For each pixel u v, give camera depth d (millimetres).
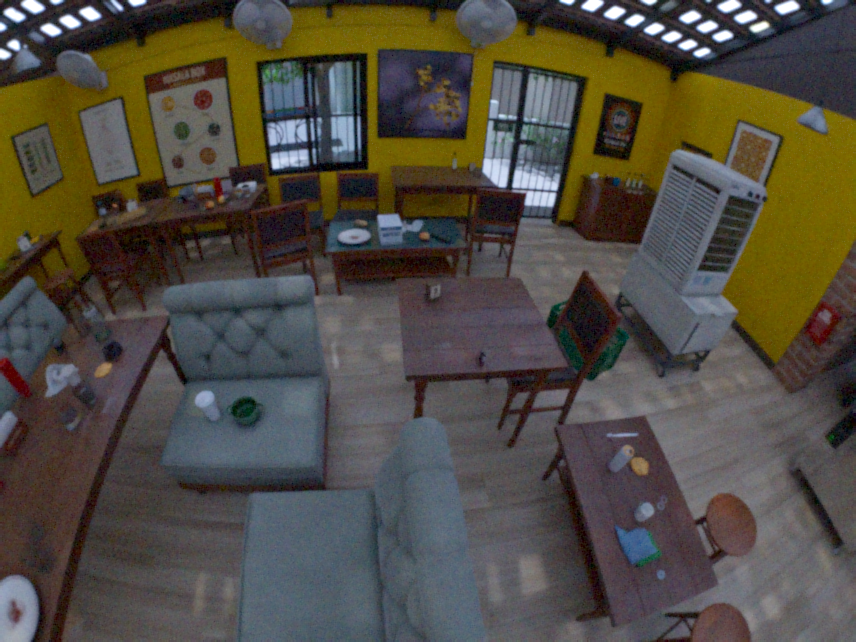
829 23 1118
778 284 2376
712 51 2413
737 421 2084
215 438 1446
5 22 1084
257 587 1001
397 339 2650
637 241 4314
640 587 986
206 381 1712
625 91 3300
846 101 1278
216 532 1475
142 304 2726
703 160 1826
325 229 4048
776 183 2210
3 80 1803
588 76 3186
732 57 2247
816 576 1087
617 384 2378
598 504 1269
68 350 1342
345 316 2828
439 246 2805
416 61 2981
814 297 1987
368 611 986
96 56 2159
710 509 1185
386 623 869
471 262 3572
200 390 1661
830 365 2443
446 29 2797
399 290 1821
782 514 1465
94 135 2695
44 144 2147
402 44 2862
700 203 1864
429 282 1722
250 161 3415
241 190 2860
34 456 884
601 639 1149
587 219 4089
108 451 1008
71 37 1793
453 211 4191
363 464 1868
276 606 957
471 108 3387
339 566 1093
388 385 2310
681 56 2754
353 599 1012
